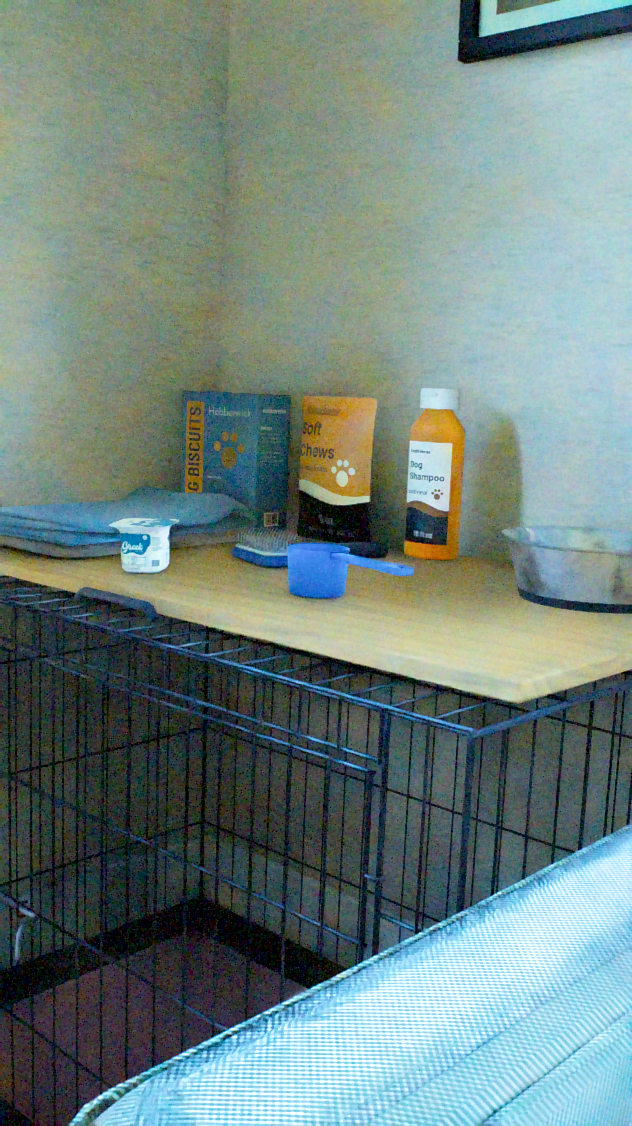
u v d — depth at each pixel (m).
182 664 1.768
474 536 1.438
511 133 1.352
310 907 1.676
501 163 1.365
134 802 1.731
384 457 1.530
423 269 1.459
